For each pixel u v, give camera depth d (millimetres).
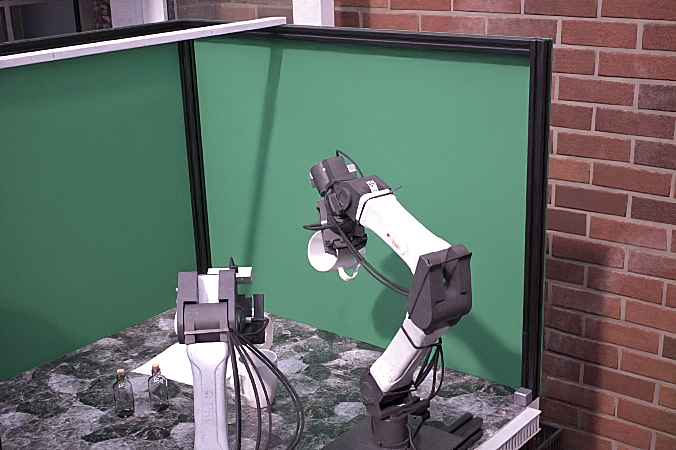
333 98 2180
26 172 2142
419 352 1632
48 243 2219
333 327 2375
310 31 2132
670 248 2516
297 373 2176
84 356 2299
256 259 2489
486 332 2081
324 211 1834
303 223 2346
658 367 2626
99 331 2381
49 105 2158
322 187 1740
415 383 1738
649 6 2381
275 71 2271
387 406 1760
